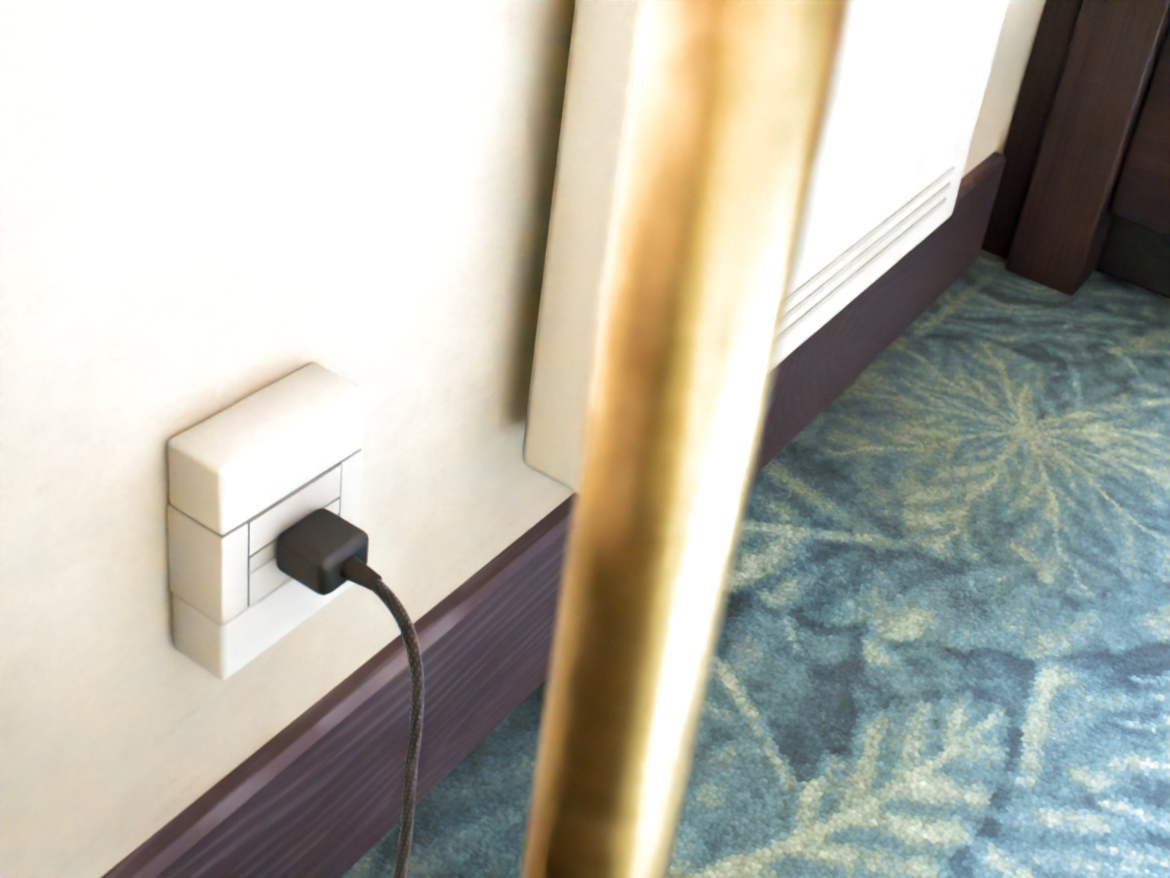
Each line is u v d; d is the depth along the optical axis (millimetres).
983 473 1306
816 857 897
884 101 949
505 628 902
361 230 644
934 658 1077
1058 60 1598
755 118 144
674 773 193
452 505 814
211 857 698
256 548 603
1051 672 1084
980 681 1063
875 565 1163
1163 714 1064
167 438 581
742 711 996
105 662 599
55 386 518
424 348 727
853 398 1382
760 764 957
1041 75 1614
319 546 605
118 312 532
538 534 913
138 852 666
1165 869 935
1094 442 1384
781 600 1106
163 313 553
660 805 195
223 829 698
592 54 690
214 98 534
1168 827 967
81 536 558
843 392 1389
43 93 467
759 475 1245
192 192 542
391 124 635
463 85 672
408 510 773
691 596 175
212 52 525
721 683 1017
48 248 492
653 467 164
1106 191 1590
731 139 144
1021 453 1346
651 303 155
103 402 542
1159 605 1178
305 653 735
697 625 179
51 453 528
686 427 161
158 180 525
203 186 546
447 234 707
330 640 752
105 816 638
